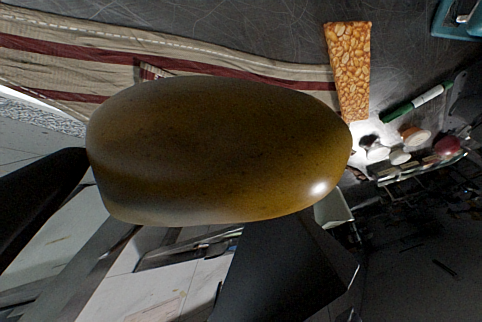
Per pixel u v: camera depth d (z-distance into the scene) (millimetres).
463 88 219
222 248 751
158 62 103
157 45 95
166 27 90
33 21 75
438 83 205
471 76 200
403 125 278
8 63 84
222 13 92
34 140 667
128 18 83
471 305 1874
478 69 192
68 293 473
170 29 92
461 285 2338
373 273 4151
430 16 128
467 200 3245
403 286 2898
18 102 543
